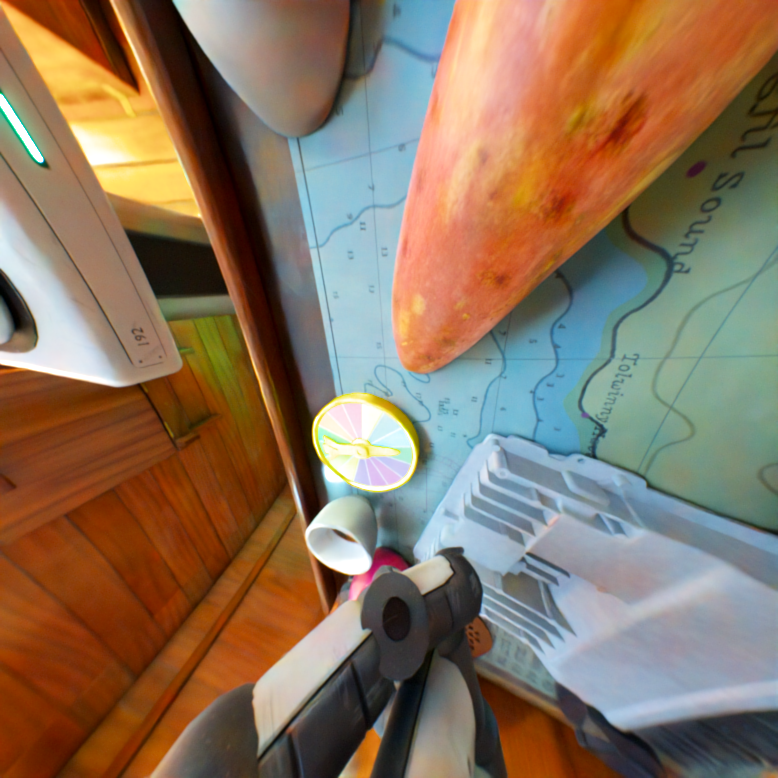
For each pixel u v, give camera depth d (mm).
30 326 287
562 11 63
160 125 1026
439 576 98
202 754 64
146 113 1031
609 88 67
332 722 69
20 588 760
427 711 82
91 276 273
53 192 251
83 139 1148
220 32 119
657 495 180
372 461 245
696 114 75
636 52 65
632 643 200
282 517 1490
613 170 79
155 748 910
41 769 885
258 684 76
